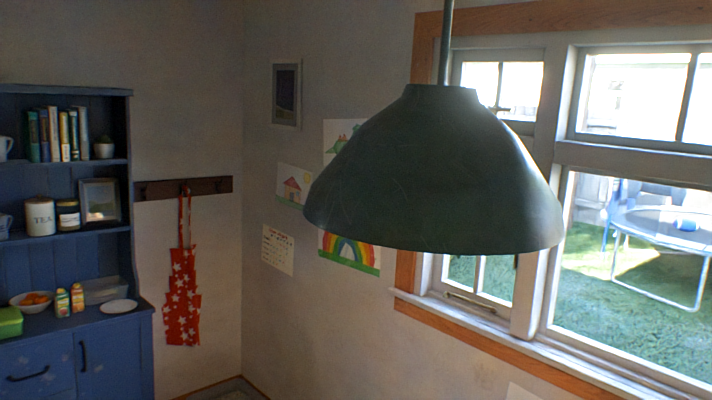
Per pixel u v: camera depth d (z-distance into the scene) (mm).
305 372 2654
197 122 2683
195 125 2679
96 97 2312
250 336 3050
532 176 607
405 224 545
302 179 2497
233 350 3121
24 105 2135
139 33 2406
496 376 1777
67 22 2203
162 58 2499
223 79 2733
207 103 2699
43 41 2158
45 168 2232
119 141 2337
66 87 2037
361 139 636
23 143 2159
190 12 2546
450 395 1941
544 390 1645
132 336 2265
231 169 2870
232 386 3084
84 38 2258
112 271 2512
